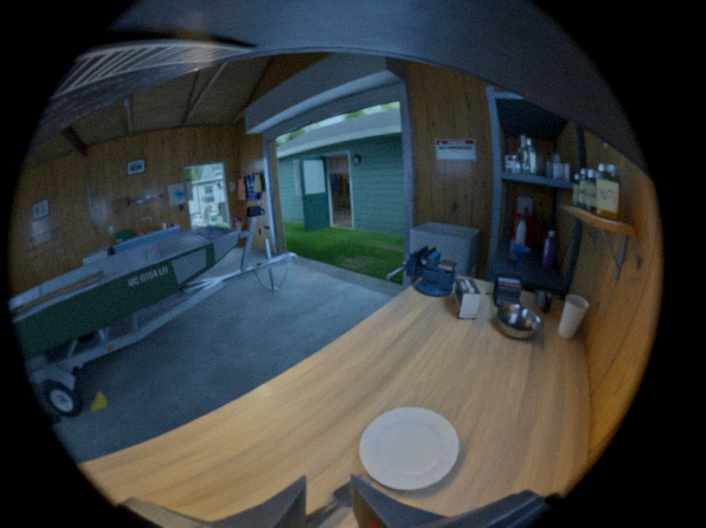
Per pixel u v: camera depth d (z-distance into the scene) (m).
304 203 5.897
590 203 0.321
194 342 1.924
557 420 0.224
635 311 0.147
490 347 0.491
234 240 2.006
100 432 0.693
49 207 1.794
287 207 7.869
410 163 2.086
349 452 0.299
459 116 1.636
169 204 3.890
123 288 1.241
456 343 0.535
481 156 1.639
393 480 0.230
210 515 0.155
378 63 1.574
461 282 0.669
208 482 0.216
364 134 4.548
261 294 2.892
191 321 2.280
